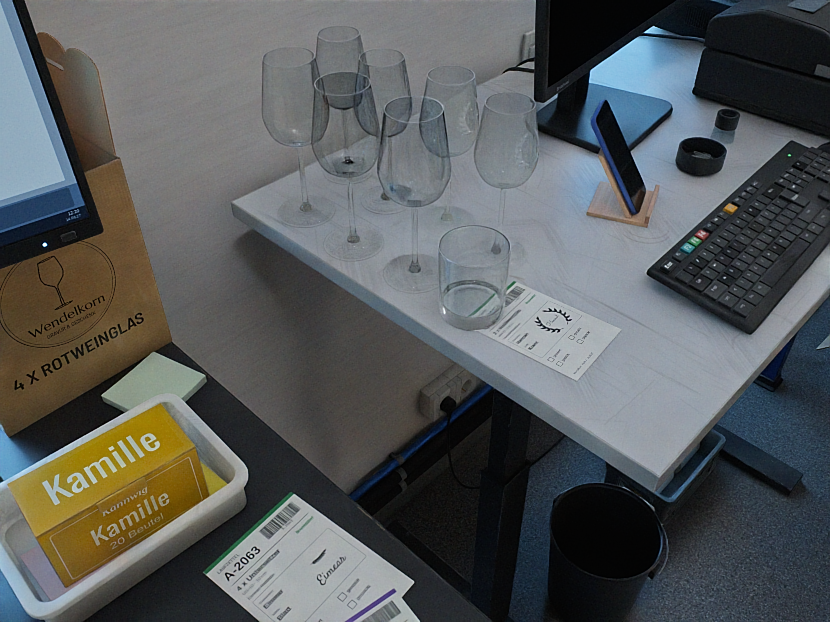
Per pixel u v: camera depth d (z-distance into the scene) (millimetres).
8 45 561
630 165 1061
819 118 1223
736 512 2028
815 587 1864
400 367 1732
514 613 1817
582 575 1624
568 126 1242
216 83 1041
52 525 587
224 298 1236
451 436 1989
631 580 1597
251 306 1290
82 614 613
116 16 900
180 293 1164
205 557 664
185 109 1024
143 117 985
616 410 791
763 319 881
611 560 1903
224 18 1005
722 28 1258
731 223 996
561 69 1023
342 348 1535
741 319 873
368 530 684
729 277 917
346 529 685
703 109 1317
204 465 723
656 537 1704
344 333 1517
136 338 835
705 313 908
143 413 674
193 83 1015
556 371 835
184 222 1109
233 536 680
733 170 1160
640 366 840
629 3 1126
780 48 1212
